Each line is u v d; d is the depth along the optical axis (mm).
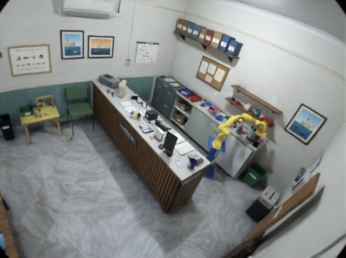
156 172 2682
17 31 2358
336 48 2294
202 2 3787
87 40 3203
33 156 2933
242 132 3538
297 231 1141
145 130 2764
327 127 2666
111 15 3148
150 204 2841
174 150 2627
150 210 2760
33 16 2396
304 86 2794
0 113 2840
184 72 4712
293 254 903
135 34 3769
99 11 2864
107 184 2927
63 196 2554
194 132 4282
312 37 2509
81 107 3606
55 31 2754
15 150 2907
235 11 3317
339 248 521
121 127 3177
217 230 2751
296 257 838
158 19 3896
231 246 2583
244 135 3521
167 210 2717
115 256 2123
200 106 4058
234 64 3641
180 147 2699
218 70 3937
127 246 2260
